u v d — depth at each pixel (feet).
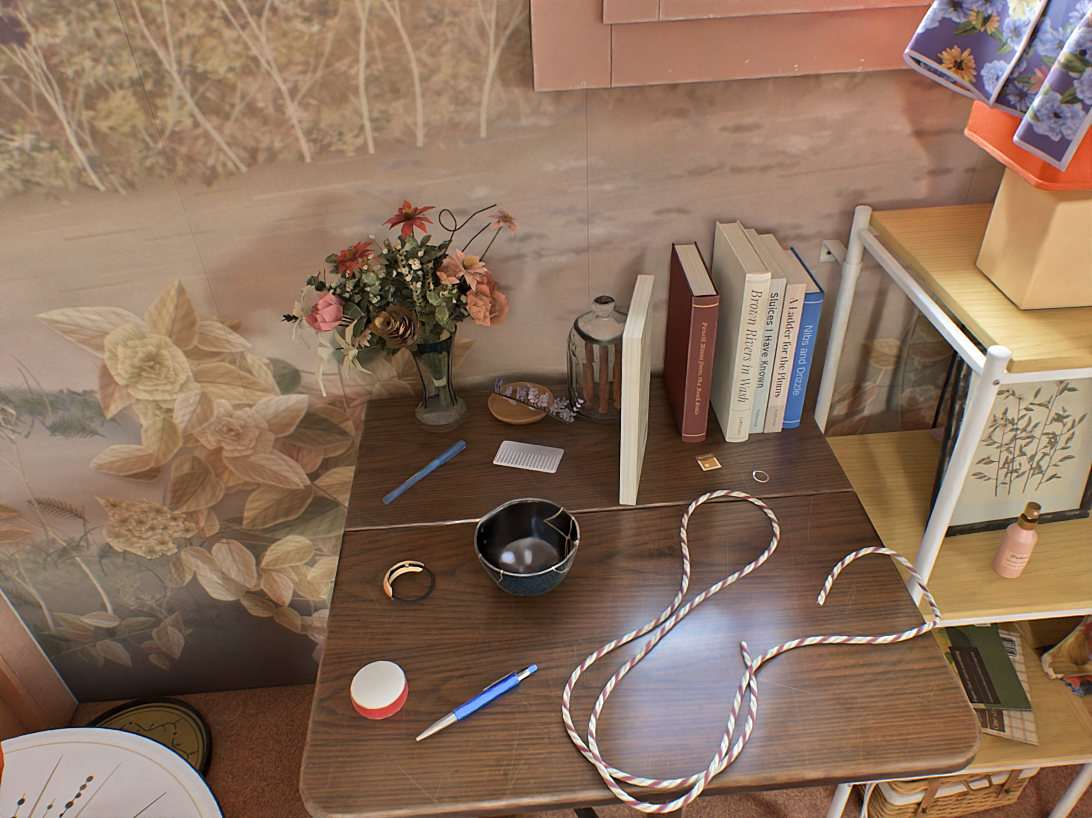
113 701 5.565
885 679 2.659
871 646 2.762
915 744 2.477
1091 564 3.479
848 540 3.150
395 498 3.447
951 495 2.880
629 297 3.929
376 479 3.550
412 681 2.727
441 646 2.835
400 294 3.475
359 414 4.240
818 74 3.351
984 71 2.523
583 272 3.829
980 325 2.713
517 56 3.226
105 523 4.577
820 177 3.625
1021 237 2.719
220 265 3.678
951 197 3.729
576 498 3.401
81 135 3.291
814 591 2.959
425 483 3.516
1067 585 3.394
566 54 3.093
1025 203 2.687
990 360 2.549
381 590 3.047
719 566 3.072
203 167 3.404
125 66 3.147
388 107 3.310
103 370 3.969
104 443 4.238
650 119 3.414
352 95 3.271
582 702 2.638
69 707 5.448
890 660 2.715
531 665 2.758
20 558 4.695
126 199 3.464
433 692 2.690
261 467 4.410
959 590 3.397
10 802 3.396
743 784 2.414
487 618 2.923
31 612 4.977
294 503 4.586
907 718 2.546
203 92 3.225
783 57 3.157
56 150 3.320
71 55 3.110
